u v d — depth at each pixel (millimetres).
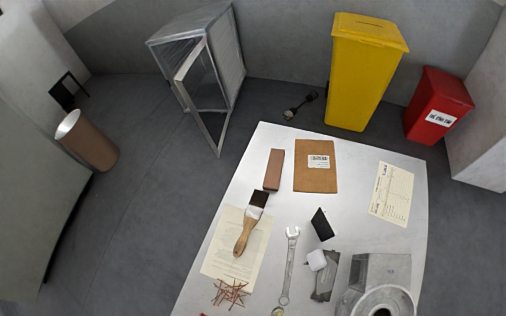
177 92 1660
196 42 1820
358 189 561
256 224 550
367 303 301
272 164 628
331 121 1606
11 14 923
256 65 2058
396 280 301
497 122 693
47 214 1113
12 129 747
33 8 1569
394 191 532
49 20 2035
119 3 1687
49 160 1121
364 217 509
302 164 637
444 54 1047
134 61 2676
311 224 527
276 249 502
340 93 1305
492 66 703
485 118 823
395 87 1571
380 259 337
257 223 552
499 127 673
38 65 1721
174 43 1472
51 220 1152
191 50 1768
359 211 522
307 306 400
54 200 1191
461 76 1083
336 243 484
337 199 556
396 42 824
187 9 1642
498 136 680
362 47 931
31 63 1589
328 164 622
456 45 922
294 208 562
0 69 1103
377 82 1085
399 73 1432
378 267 328
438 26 907
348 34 910
